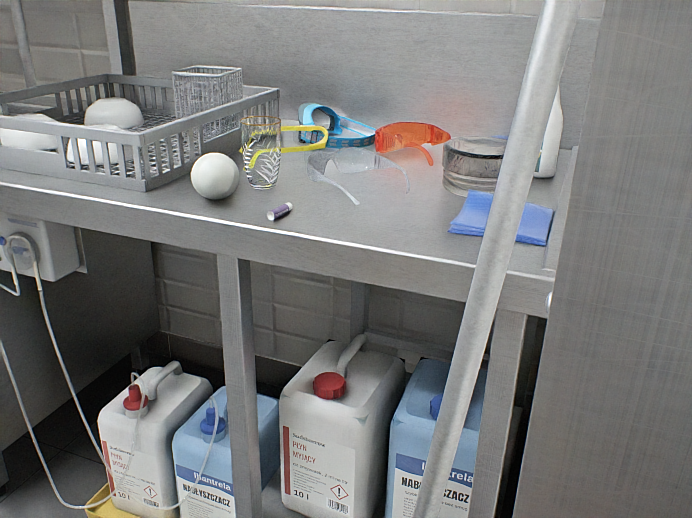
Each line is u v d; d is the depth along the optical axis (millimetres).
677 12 134
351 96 1494
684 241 151
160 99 1704
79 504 1545
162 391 1486
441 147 1356
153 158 1189
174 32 1609
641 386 169
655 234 153
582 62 1278
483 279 469
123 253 1786
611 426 177
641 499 182
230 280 983
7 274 1425
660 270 155
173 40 1619
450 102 1411
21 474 1633
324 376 1153
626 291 161
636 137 146
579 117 1321
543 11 389
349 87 1487
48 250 1159
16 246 1173
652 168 147
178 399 1460
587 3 1271
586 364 173
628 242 156
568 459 186
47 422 1821
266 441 1383
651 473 178
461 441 1058
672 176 146
